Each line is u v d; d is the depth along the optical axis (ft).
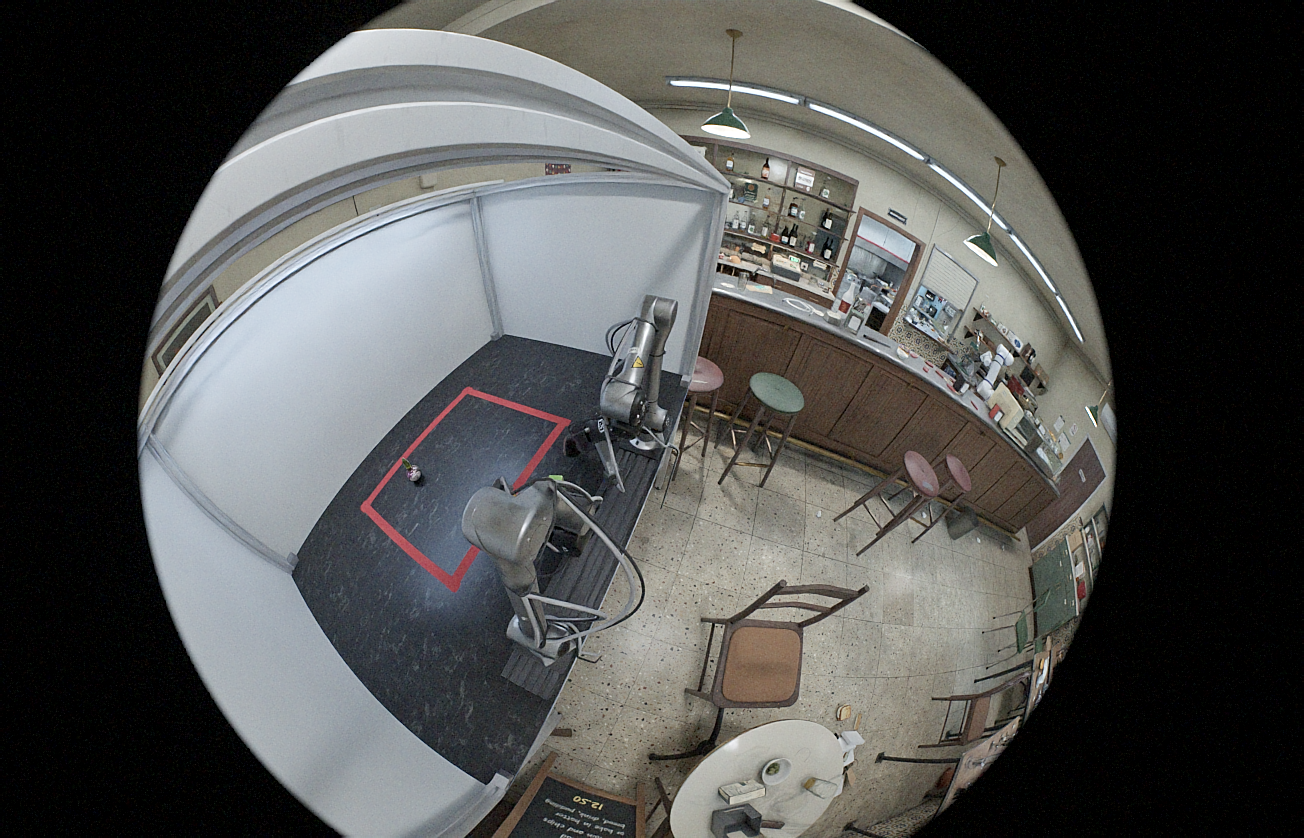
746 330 5.678
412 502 2.526
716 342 6.164
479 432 3.223
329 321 1.833
